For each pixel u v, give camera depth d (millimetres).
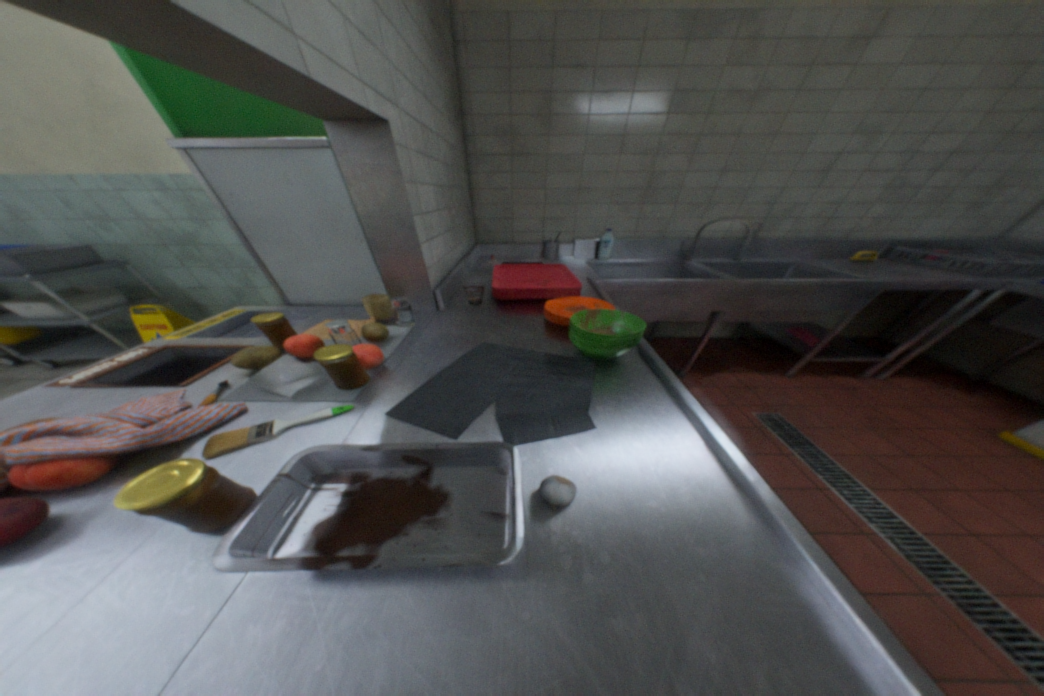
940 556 999
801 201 1715
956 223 1795
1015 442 1421
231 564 282
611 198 1715
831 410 1657
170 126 737
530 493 405
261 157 771
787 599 298
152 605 296
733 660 260
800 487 1225
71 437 415
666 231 1850
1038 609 864
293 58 385
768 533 356
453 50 1268
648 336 2495
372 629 279
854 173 1609
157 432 443
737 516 375
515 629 279
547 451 471
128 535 357
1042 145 1510
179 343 818
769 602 296
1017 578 934
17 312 1762
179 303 2298
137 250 1982
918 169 1592
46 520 373
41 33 1265
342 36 489
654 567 324
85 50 1301
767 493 383
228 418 531
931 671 753
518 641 271
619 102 1407
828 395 1780
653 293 1467
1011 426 1539
